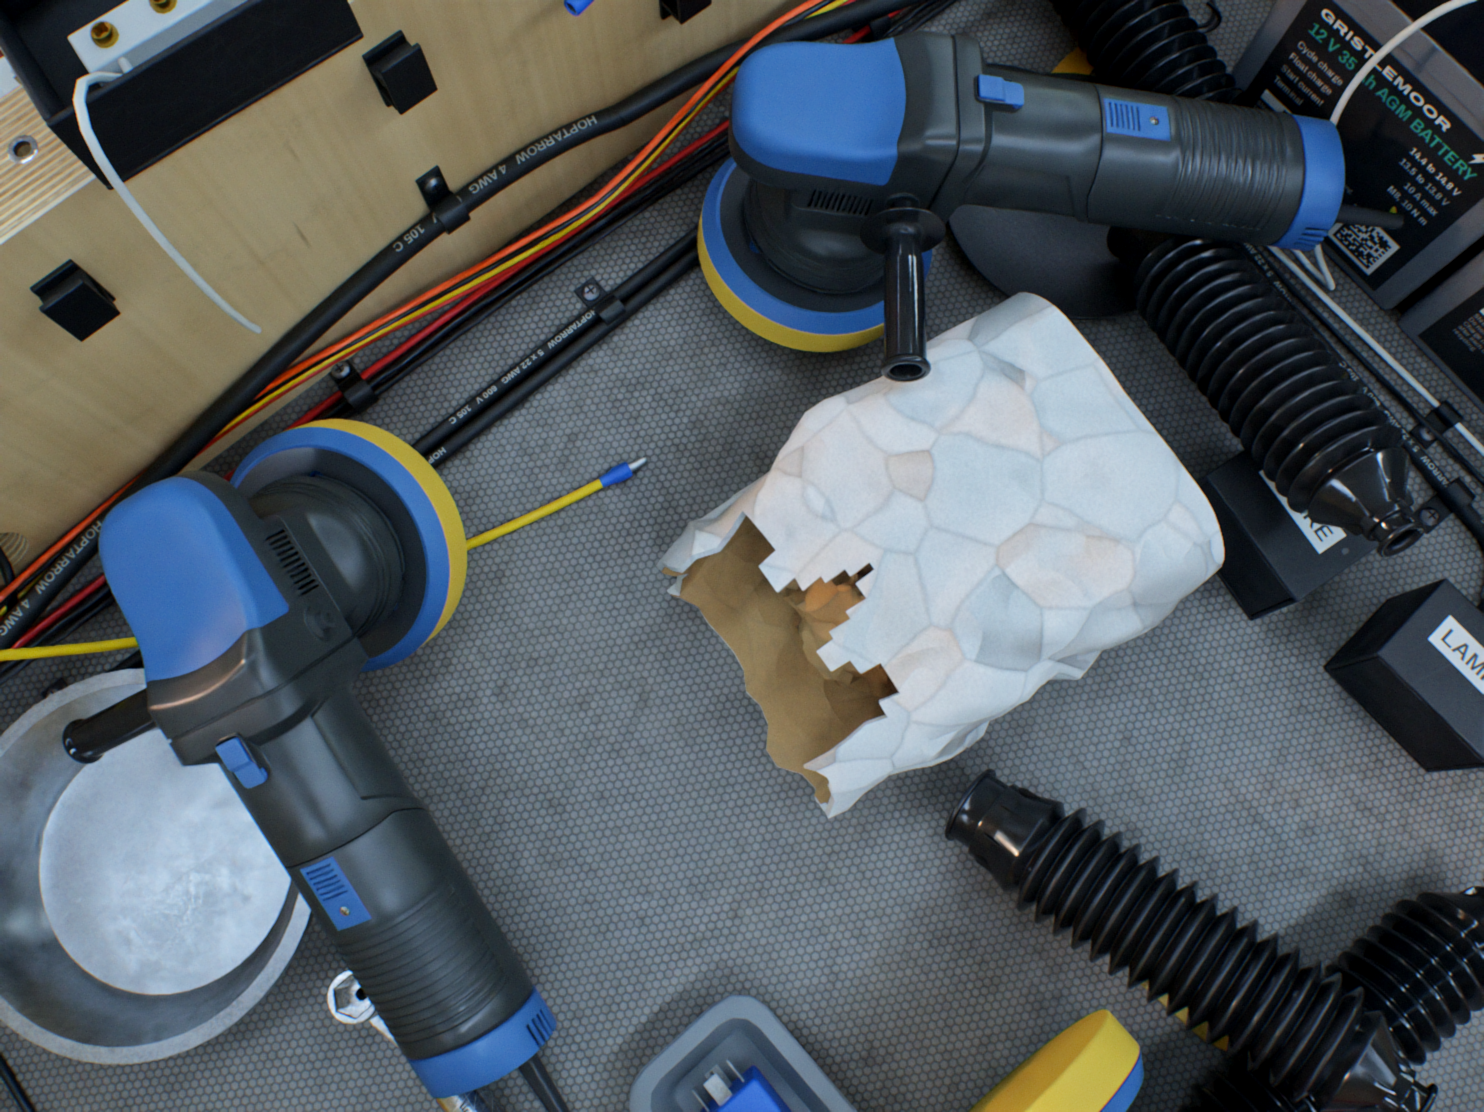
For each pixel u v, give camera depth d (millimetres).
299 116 386
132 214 370
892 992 469
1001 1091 436
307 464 450
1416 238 490
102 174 337
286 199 415
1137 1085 386
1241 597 499
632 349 531
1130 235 502
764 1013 448
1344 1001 393
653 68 506
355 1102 458
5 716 491
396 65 376
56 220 350
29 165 347
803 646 471
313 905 400
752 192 482
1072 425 422
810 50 431
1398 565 510
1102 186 436
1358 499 414
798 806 485
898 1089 461
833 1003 468
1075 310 525
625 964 471
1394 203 487
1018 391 430
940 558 420
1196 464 520
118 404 441
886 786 487
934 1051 464
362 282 474
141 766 483
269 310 459
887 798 486
